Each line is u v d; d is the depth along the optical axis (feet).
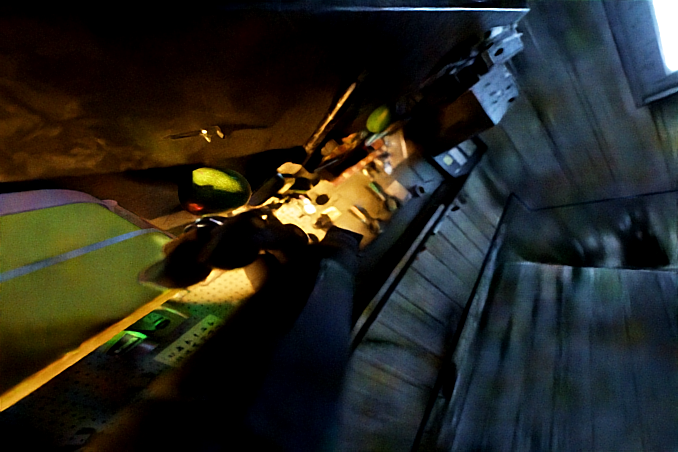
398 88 1.410
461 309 4.491
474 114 3.416
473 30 1.351
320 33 0.473
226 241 0.196
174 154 0.513
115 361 1.619
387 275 2.566
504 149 6.433
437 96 2.448
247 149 0.746
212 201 0.618
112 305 0.328
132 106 0.341
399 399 3.175
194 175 0.578
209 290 2.029
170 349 1.796
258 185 1.101
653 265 7.130
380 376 3.073
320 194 2.932
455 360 4.041
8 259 0.290
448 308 4.255
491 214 6.258
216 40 0.335
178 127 0.444
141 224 0.511
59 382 1.462
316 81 0.644
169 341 1.805
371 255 3.215
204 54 0.342
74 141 0.330
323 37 0.491
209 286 2.035
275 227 0.289
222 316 2.044
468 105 3.348
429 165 4.928
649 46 3.829
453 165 5.177
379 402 2.979
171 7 0.264
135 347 1.501
